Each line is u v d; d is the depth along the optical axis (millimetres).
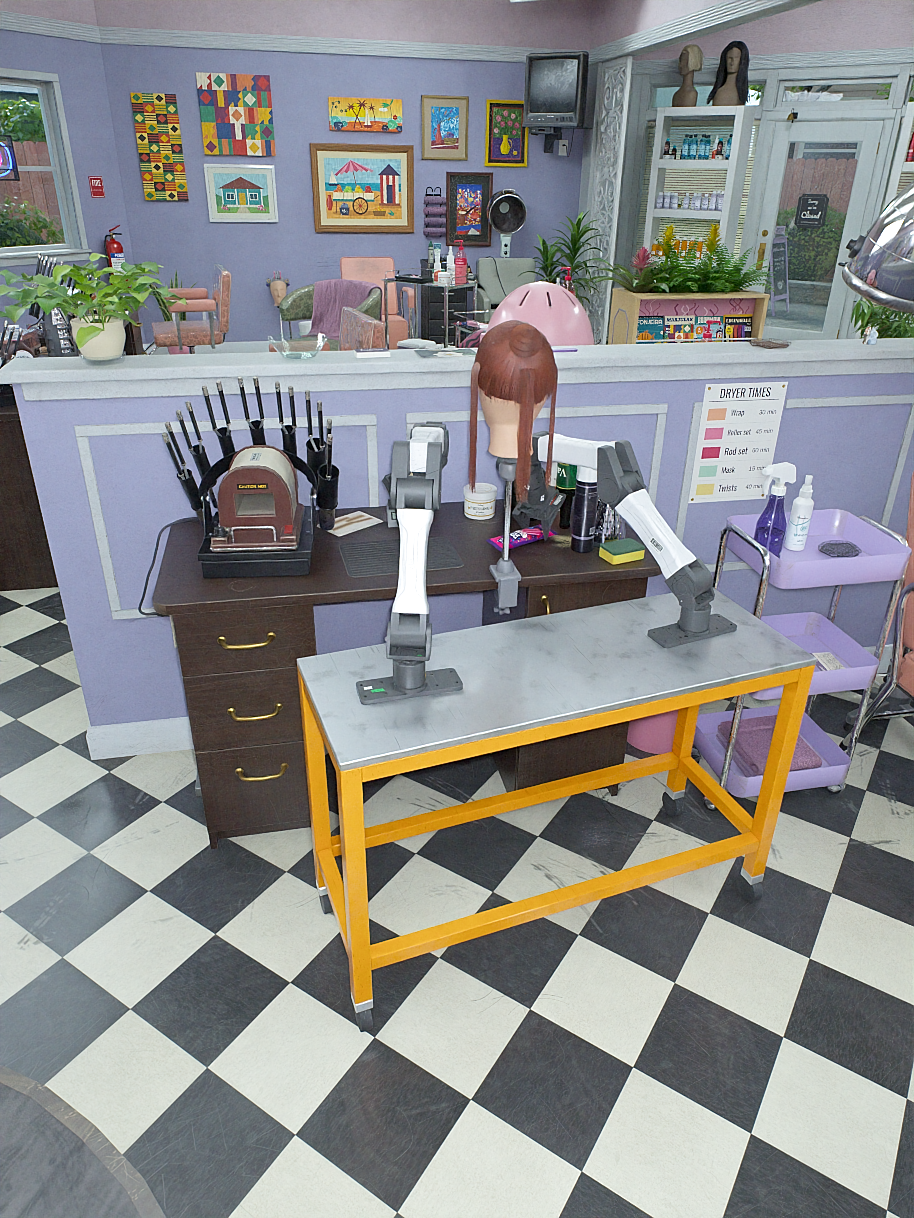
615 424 2384
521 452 1710
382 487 2324
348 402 2197
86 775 2443
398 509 1556
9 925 1958
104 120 6915
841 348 2426
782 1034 1743
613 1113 1590
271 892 2061
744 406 2441
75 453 2112
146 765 2489
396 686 1585
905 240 3045
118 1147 1520
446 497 2377
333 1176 1482
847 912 2036
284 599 1845
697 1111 1596
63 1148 1506
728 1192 1470
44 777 2432
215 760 2040
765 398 2444
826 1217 1437
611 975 1864
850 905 2055
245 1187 1464
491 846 2214
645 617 1889
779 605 2805
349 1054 1687
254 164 7325
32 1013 1756
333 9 6939
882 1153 1533
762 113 7672
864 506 2694
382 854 2182
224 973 1852
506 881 2106
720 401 2418
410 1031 1734
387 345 6459
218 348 7936
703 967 1887
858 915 2028
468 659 1714
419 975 1856
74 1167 1478
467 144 7585
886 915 2029
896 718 2772
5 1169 1473
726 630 1825
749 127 7525
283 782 2113
